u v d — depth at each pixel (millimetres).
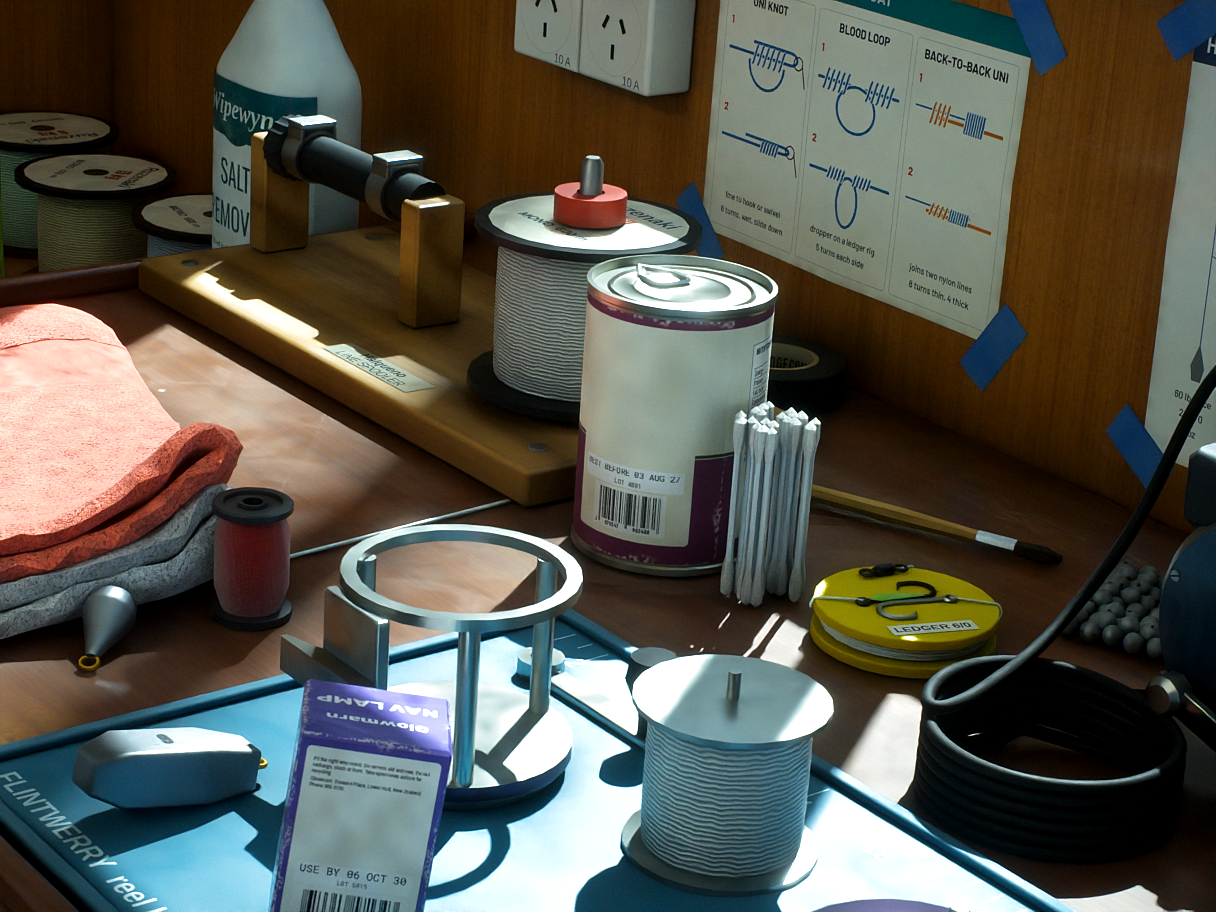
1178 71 1073
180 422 1154
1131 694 882
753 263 1309
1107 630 984
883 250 1230
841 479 1139
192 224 1523
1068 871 823
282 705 892
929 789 851
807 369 1218
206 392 1193
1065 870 824
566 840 816
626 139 1375
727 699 798
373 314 1259
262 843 802
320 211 1421
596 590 1008
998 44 1150
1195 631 878
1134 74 1092
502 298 1132
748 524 993
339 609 819
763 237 1298
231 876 782
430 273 1234
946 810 842
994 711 898
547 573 856
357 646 813
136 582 943
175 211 1546
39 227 1615
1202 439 1094
